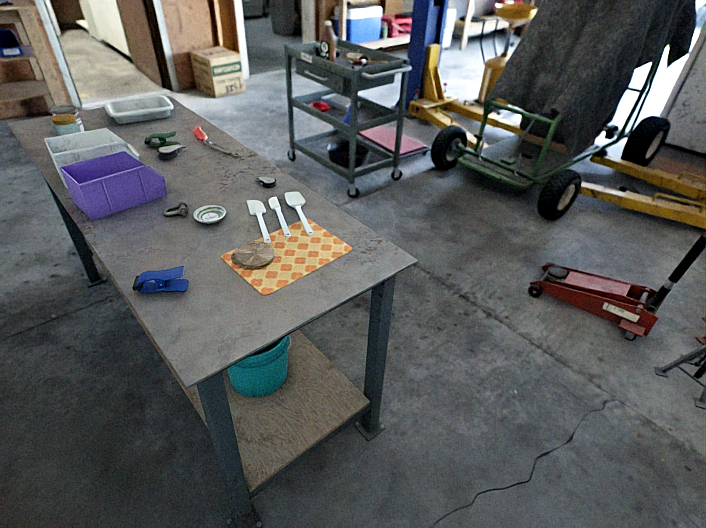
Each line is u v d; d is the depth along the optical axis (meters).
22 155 3.540
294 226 1.373
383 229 2.897
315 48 3.066
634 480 1.659
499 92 3.139
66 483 1.588
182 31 4.625
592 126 3.115
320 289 1.152
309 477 1.620
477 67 6.005
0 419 1.773
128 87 4.897
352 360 2.043
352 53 3.109
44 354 2.024
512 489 1.613
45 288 2.361
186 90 4.903
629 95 5.200
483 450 1.723
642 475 1.675
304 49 3.174
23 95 3.713
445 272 2.567
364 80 2.878
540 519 1.539
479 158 3.283
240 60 4.735
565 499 1.594
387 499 1.570
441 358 2.069
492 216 3.062
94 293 2.341
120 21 5.233
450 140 3.388
